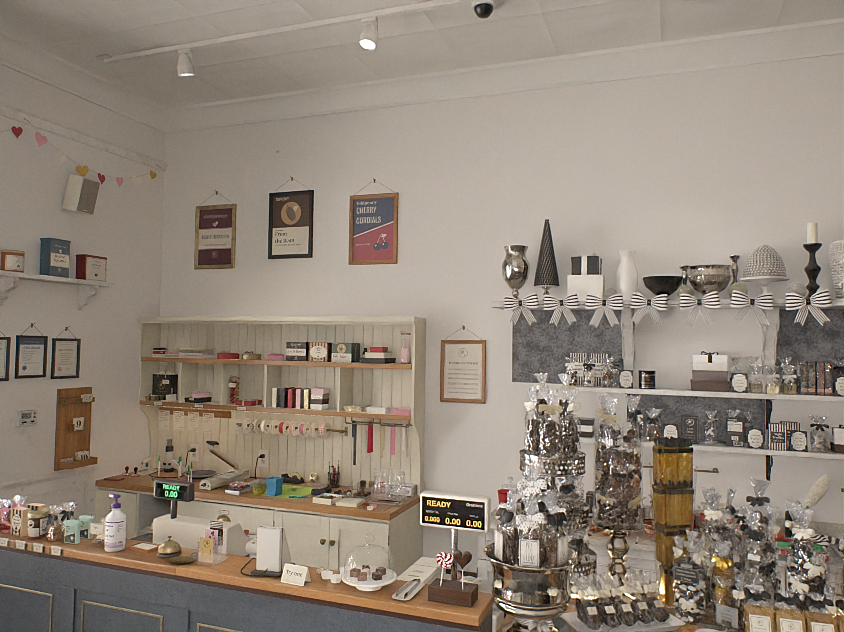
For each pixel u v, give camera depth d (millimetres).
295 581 2212
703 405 3804
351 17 3593
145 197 5049
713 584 2199
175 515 2737
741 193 3790
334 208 4696
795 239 3685
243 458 4850
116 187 4786
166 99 4925
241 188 4977
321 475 4624
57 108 4327
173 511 2732
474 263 4322
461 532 4274
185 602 2365
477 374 4276
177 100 4941
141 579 2437
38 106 4198
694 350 3840
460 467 4295
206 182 5091
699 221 3861
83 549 2540
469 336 4312
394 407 4456
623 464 2336
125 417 4865
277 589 2212
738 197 3794
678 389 3765
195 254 5078
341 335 4617
